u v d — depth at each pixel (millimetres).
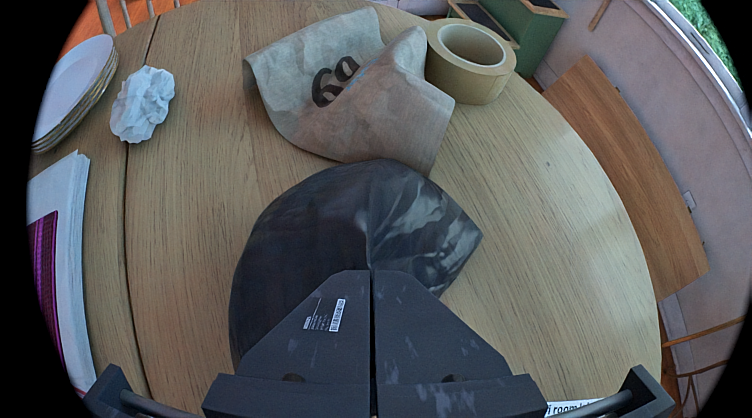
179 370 197
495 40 353
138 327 202
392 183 208
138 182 257
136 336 203
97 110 283
